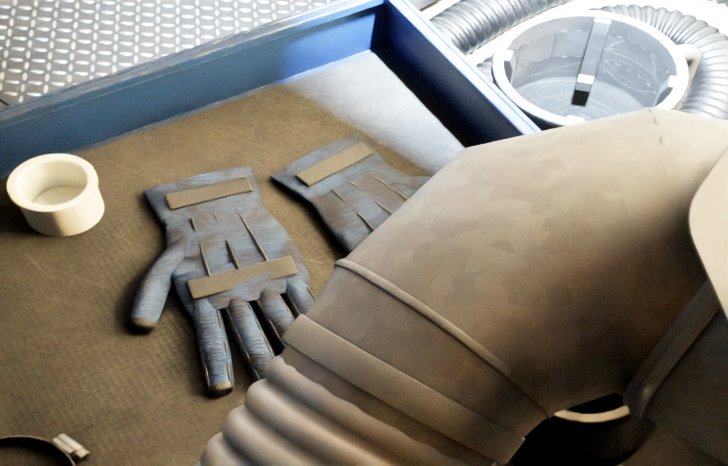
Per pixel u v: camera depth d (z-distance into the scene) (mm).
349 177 960
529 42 1032
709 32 1770
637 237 427
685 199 429
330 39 1030
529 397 443
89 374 853
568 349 435
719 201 414
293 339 458
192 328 879
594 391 459
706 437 449
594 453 785
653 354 436
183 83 983
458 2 1806
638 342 436
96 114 963
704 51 1751
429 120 1016
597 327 434
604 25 1019
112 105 963
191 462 812
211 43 959
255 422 452
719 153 443
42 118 936
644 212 429
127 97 964
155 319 872
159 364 859
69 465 809
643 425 793
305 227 941
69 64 1536
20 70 1511
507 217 439
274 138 999
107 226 937
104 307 889
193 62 952
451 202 455
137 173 972
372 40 1061
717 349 421
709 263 397
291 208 952
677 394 439
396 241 457
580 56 1071
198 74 983
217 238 913
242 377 854
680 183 432
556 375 440
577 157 450
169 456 815
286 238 916
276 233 920
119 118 982
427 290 436
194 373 855
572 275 429
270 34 970
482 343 430
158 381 851
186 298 883
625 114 485
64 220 908
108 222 939
